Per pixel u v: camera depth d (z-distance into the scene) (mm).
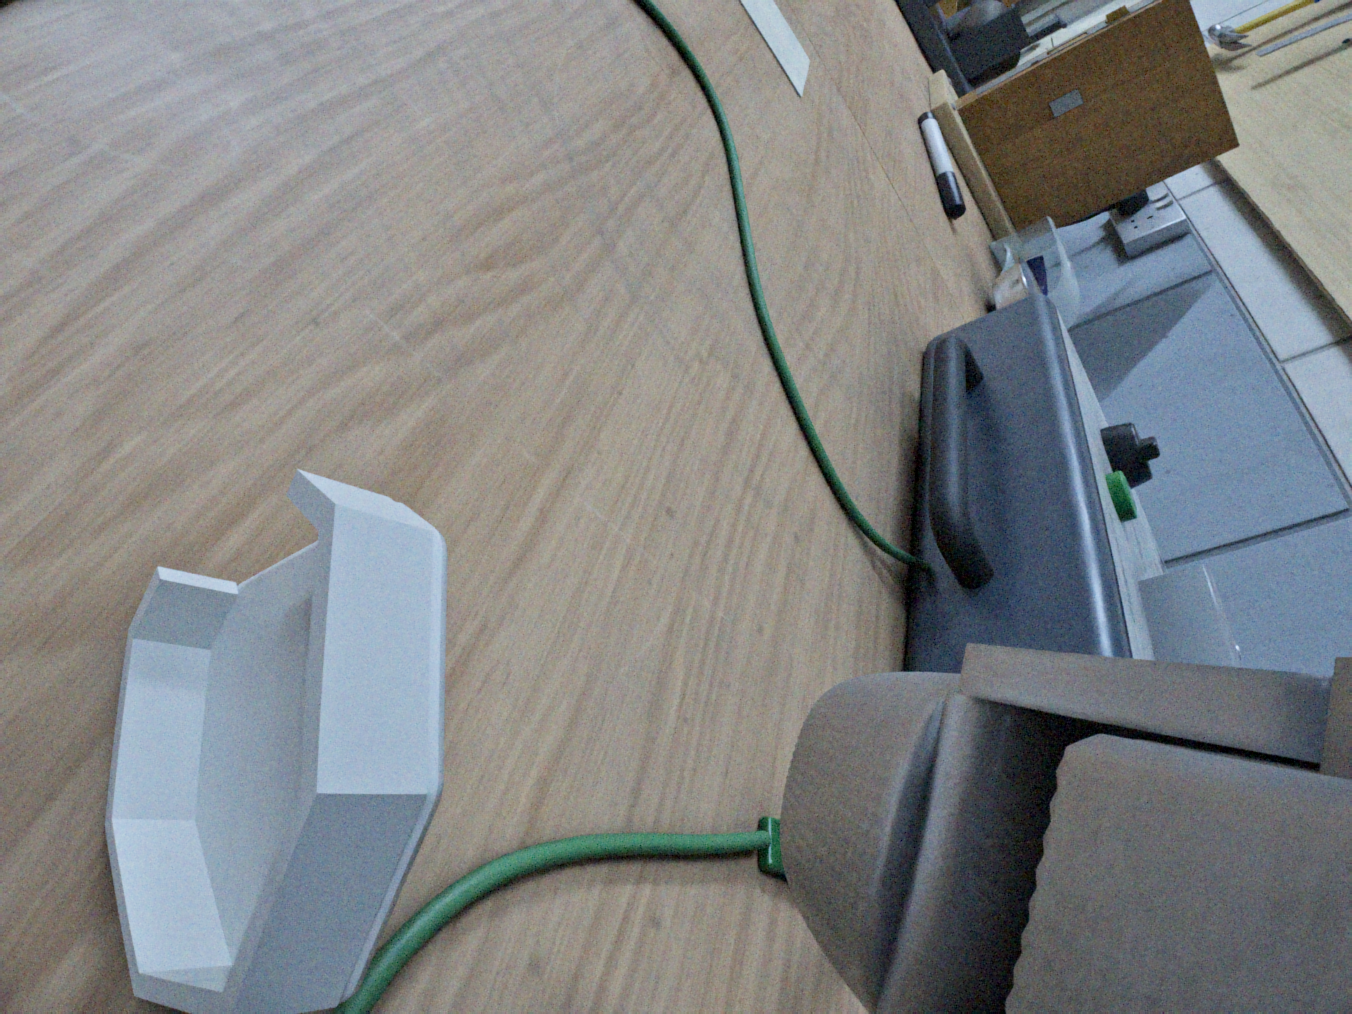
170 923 75
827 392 310
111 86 109
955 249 682
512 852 124
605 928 136
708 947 155
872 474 321
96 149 105
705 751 175
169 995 64
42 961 72
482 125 183
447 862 116
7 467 85
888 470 339
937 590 293
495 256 171
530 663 142
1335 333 736
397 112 160
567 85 221
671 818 159
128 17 114
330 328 130
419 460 137
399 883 64
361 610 64
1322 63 1046
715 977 154
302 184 134
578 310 190
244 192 124
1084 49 846
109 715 87
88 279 99
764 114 362
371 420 131
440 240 159
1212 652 270
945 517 276
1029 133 923
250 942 57
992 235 958
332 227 137
